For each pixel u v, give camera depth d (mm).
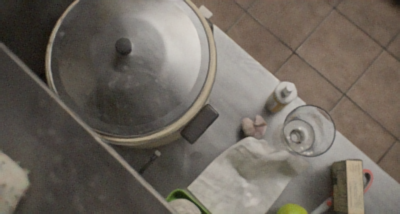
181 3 685
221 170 836
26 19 691
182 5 684
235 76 882
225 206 824
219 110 867
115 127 641
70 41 663
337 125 1669
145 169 835
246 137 855
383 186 835
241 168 823
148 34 649
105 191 344
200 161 844
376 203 828
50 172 347
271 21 1762
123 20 655
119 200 342
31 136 353
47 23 748
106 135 646
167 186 834
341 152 849
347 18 1768
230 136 855
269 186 830
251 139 807
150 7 670
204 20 687
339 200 779
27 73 365
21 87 362
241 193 826
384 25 1759
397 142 1655
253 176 824
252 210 816
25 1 656
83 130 354
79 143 352
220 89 876
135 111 638
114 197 343
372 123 1671
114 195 343
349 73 1714
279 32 1751
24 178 333
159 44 647
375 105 1687
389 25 1759
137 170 840
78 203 342
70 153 350
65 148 351
